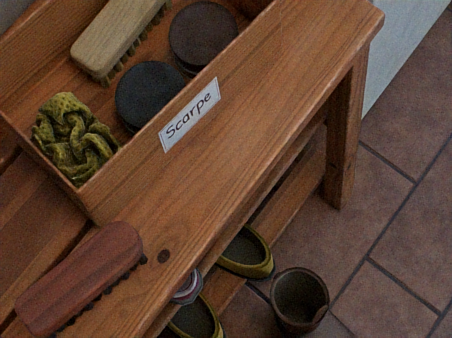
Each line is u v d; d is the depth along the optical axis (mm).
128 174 756
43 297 721
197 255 776
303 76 839
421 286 1236
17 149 822
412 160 1310
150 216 789
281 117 823
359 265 1253
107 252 734
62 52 840
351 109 995
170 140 778
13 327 754
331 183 1215
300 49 850
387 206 1284
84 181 783
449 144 1318
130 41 818
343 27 858
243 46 775
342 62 843
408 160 1311
